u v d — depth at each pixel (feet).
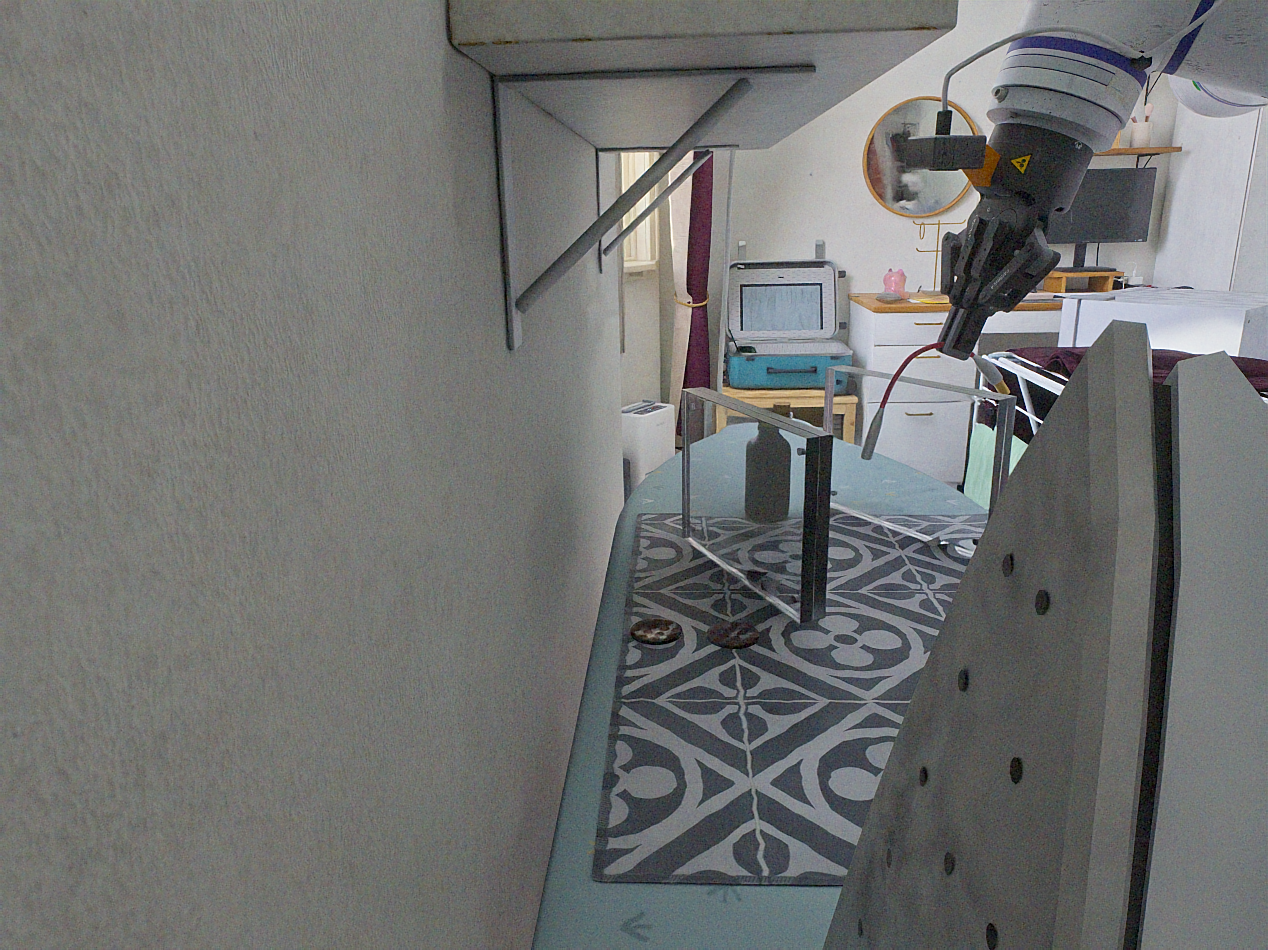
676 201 10.732
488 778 1.310
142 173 0.475
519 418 1.584
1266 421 0.356
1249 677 0.333
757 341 12.506
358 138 0.797
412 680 0.944
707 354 12.234
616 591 2.137
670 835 1.299
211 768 0.541
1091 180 11.791
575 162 2.474
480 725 1.260
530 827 1.666
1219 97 2.288
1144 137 11.635
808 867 1.230
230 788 0.563
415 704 0.954
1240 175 10.550
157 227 0.489
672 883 1.210
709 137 2.687
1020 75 2.115
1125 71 2.043
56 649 0.407
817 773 1.432
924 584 2.128
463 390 1.176
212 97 0.548
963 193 12.290
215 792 0.545
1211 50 2.006
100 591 0.439
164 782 0.491
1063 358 5.946
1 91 0.377
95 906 0.433
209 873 0.537
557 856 1.266
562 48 1.145
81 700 0.424
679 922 1.144
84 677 0.426
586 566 2.681
